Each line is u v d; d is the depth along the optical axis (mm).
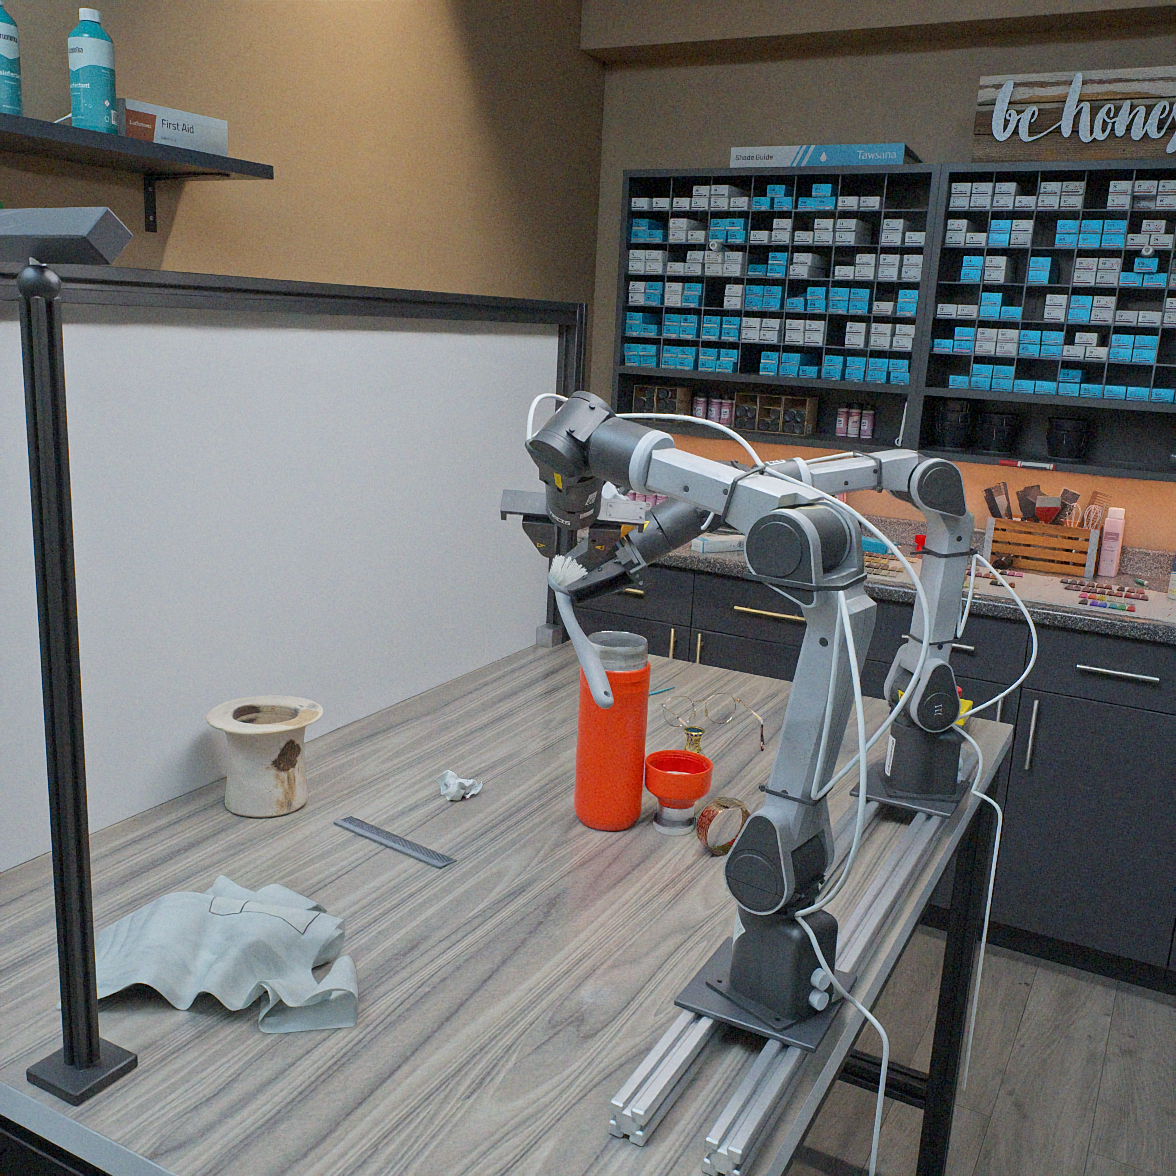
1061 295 2890
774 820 957
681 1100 936
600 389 3796
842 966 1090
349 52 2596
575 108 3474
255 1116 894
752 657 3050
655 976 1112
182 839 1346
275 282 1422
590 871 1318
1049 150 2829
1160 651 2571
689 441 3675
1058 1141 2235
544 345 2087
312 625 1639
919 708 1442
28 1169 1548
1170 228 2927
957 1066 1998
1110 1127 2283
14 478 1193
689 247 3488
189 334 1367
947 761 1476
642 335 3448
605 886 1284
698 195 3295
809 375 3230
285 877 1269
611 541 1226
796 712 949
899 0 2993
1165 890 2653
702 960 1144
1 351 1159
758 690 2008
